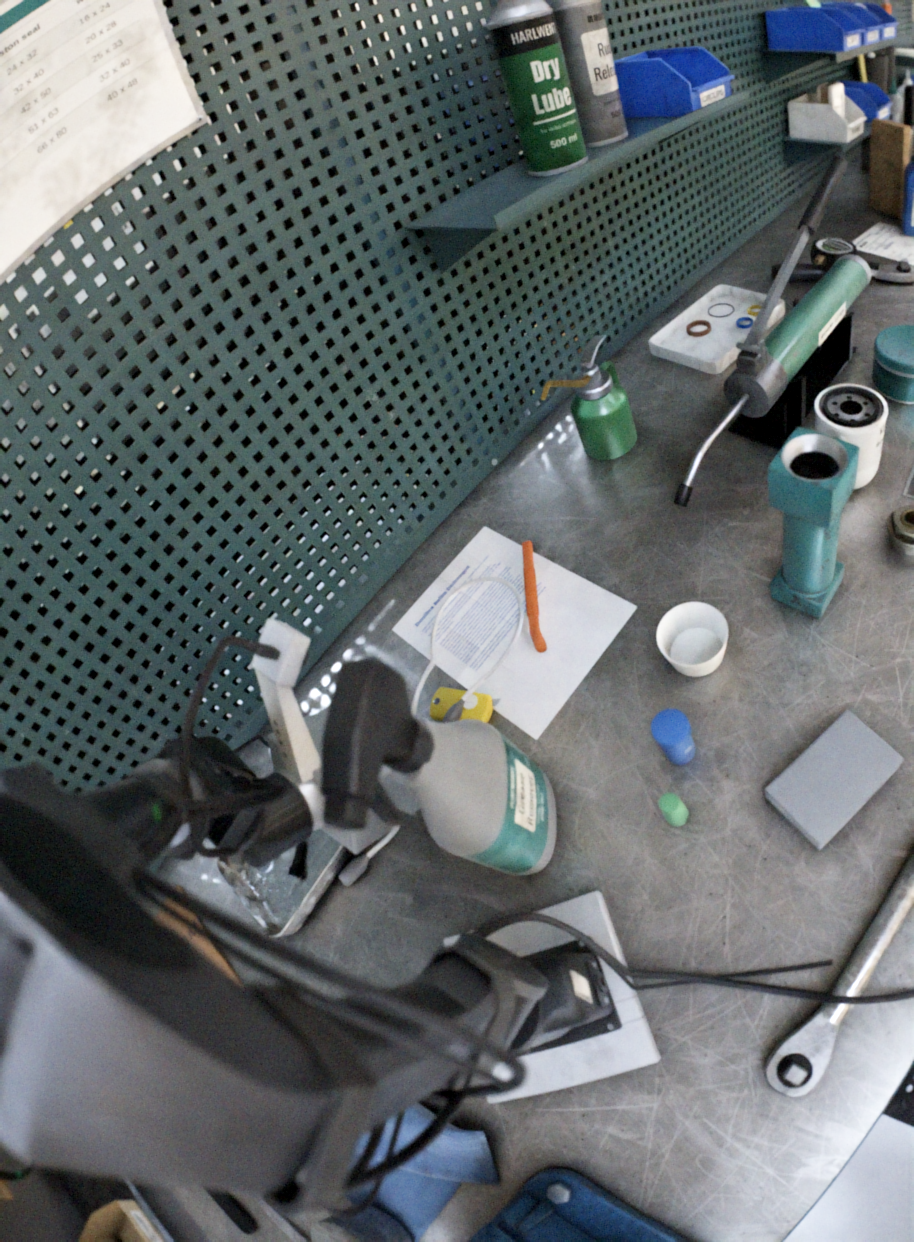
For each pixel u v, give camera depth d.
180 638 0.464
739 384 0.642
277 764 0.407
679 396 0.795
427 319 0.584
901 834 0.437
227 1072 0.081
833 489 0.422
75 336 1.762
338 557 0.605
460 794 0.348
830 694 0.520
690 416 0.767
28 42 0.119
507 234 0.620
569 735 0.534
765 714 0.519
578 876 0.457
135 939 0.085
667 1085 0.349
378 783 0.278
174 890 0.139
